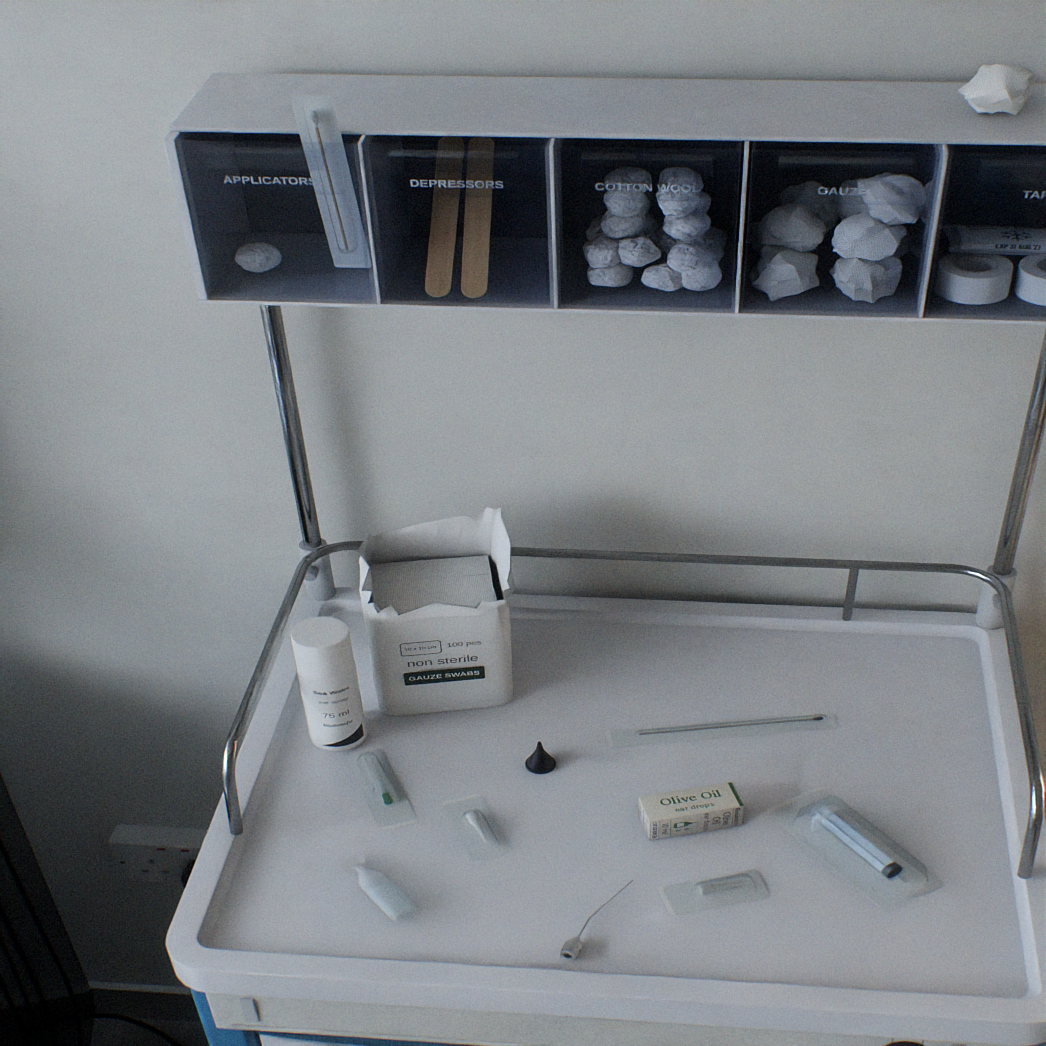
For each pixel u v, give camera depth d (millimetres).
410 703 1468
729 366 1414
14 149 1328
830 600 1599
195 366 1468
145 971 2207
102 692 1802
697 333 1393
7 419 1534
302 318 1420
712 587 1602
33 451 1559
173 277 1402
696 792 1354
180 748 1859
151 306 1426
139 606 1698
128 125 1303
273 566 1638
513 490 1537
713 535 1554
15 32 1255
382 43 1234
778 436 1462
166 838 1950
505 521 1566
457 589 1442
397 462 1526
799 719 1457
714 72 1225
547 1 1198
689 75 1229
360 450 1520
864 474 1484
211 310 1423
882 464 1474
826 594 1594
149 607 1698
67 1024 2044
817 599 1600
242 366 1463
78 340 1460
